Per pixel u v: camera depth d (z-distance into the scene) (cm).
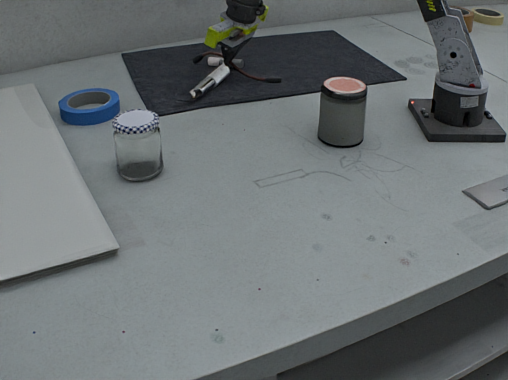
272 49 132.0
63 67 124.8
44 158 87.5
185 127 99.6
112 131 98.4
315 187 83.8
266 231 75.0
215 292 65.3
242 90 111.9
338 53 130.4
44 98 110.6
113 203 80.1
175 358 56.9
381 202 80.6
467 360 93.8
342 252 71.4
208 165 88.9
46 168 85.0
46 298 63.6
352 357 95.5
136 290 65.3
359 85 91.7
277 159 90.5
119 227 75.4
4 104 104.8
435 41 93.6
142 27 132.8
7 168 84.9
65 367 55.2
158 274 67.8
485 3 177.9
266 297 64.7
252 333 60.0
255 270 68.6
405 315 66.1
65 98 104.4
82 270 68.0
